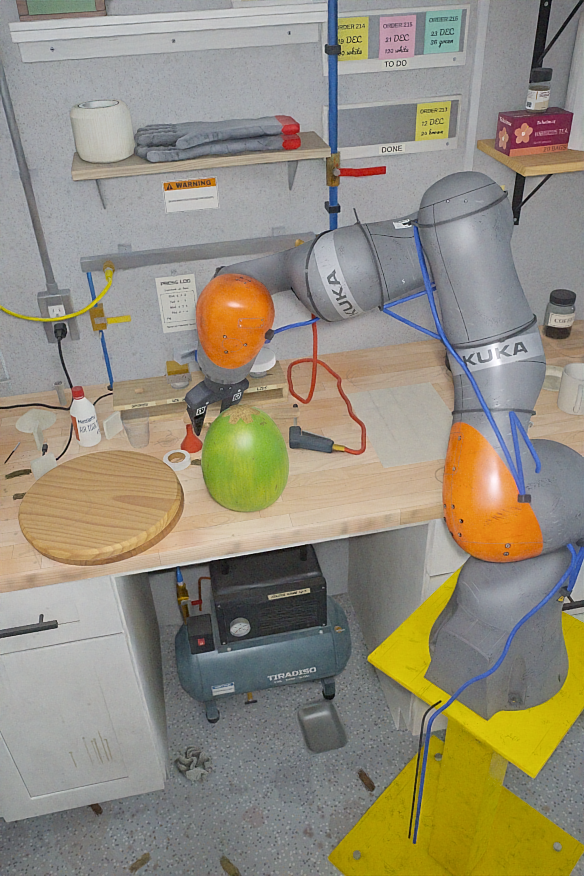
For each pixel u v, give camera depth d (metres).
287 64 1.486
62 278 1.644
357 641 2.274
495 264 0.985
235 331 1.156
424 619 1.369
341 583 2.411
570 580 1.098
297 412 1.612
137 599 1.773
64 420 1.683
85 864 1.762
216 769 1.947
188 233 1.643
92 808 1.865
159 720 1.872
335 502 1.410
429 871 1.708
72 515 1.335
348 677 2.167
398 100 1.556
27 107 1.436
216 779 1.924
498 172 1.708
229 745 2.003
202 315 1.169
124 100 1.464
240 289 1.139
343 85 1.531
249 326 1.152
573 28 1.558
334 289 1.094
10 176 1.501
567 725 1.180
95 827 1.834
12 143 1.451
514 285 1.007
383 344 1.915
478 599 1.158
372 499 1.413
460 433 1.055
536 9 1.522
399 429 1.602
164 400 1.644
